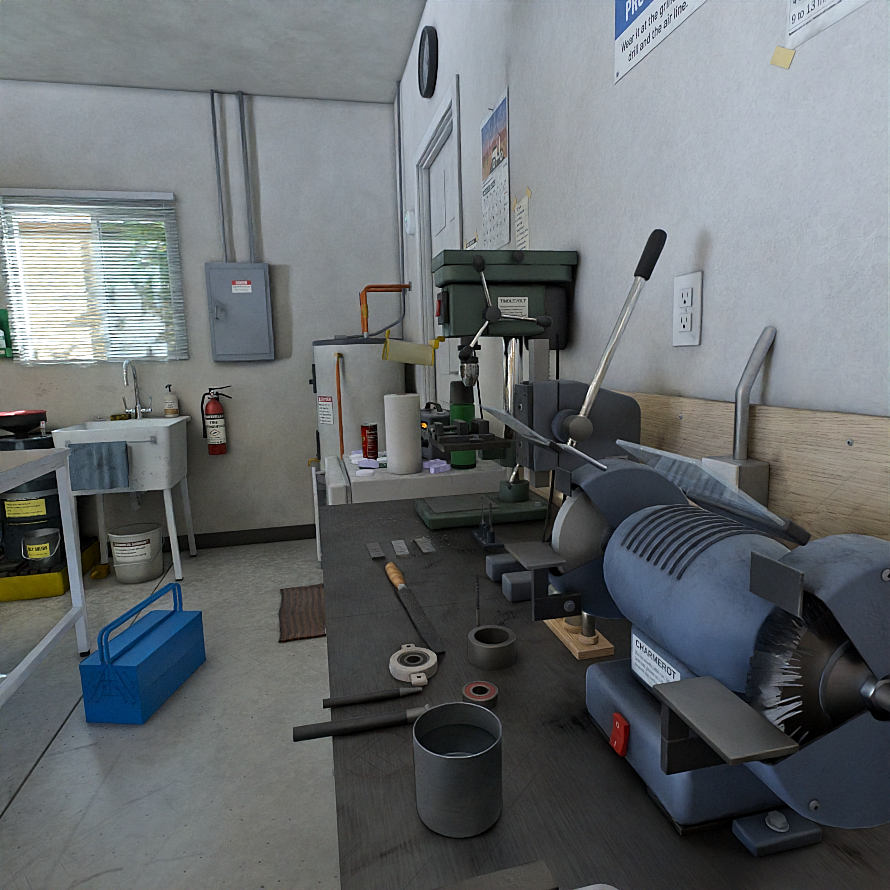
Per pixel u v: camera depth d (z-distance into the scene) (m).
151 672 2.010
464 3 2.072
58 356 3.458
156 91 3.403
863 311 0.654
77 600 2.392
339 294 3.777
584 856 0.447
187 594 3.052
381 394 3.359
